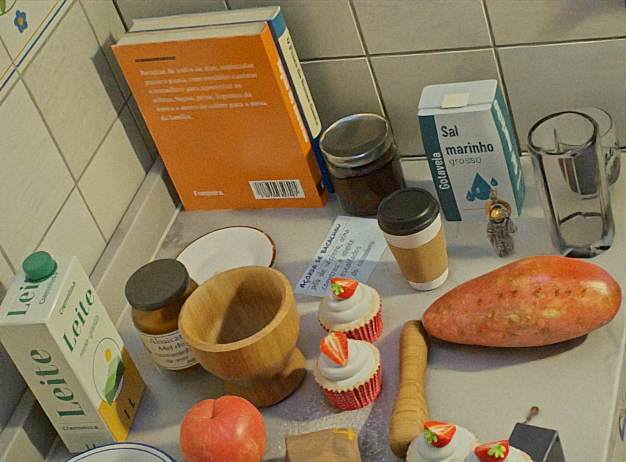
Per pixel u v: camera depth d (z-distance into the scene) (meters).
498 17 1.417
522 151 1.536
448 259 1.433
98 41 1.524
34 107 1.403
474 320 1.278
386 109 1.550
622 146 1.490
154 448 1.319
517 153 1.449
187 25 1.475
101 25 1.528
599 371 1.254
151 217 1.583
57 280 1.274
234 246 1.545
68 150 1.460
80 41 1.488
